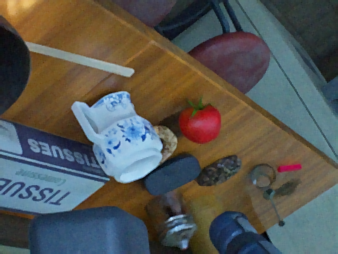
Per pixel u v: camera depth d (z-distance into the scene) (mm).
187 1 2116
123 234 97
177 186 1058
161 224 1079
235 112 958
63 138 812
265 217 1482
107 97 767
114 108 767
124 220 98
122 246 96
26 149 725
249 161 1145
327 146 1708
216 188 1189
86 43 677
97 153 761
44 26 625
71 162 790
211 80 854
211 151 1041
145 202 1107
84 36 666
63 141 807
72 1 612
